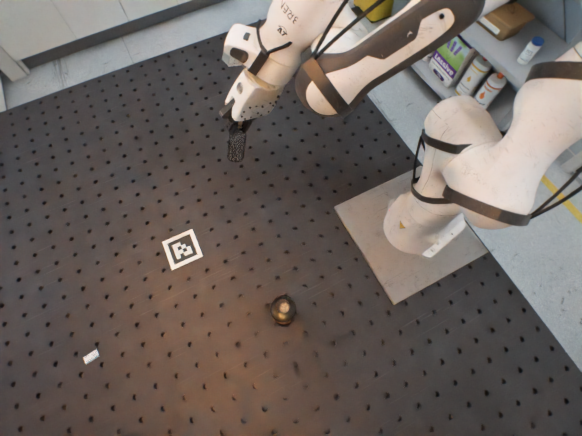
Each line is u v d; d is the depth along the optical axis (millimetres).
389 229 837
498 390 717
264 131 1013
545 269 1577
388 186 916
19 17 1851
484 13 373
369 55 409
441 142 549
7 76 2146
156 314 799
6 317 791
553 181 1777
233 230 880
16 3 1790
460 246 842
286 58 519
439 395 715
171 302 804
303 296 807
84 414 706
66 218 899
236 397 729
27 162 977
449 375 731
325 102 461
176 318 788
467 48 1636
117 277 830
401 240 812
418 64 1953
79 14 1992
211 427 695
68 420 701
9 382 732
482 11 367
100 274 834
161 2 2169
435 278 809
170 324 783
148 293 813
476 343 758
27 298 810
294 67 543
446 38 382
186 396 730
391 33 387
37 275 834
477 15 362
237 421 699
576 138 431
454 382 736
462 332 769
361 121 1026
